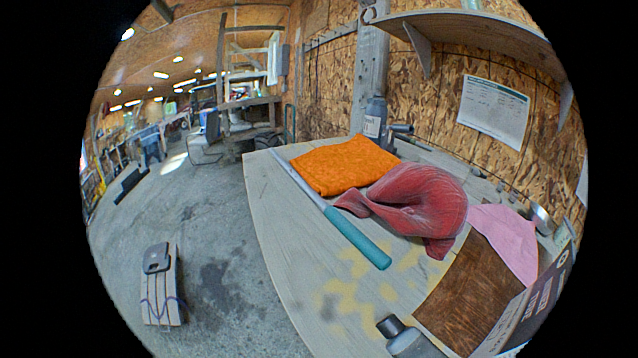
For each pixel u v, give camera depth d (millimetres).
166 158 2410
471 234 190
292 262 163
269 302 709
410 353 58
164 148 2346
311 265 162
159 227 906
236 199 1521
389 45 573
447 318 89
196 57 2207
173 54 1298
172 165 2110
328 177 284
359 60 704
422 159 372
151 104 3746
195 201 1383
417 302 117
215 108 2913
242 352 359
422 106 569
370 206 218
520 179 267
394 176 243
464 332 64
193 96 5148
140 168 1896
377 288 138
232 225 1207
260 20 1560
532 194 220
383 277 150
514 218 199
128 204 901
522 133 229
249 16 1312
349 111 997
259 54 3776
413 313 105
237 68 4391
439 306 105
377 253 160
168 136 3299
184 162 2239
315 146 494
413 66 526
